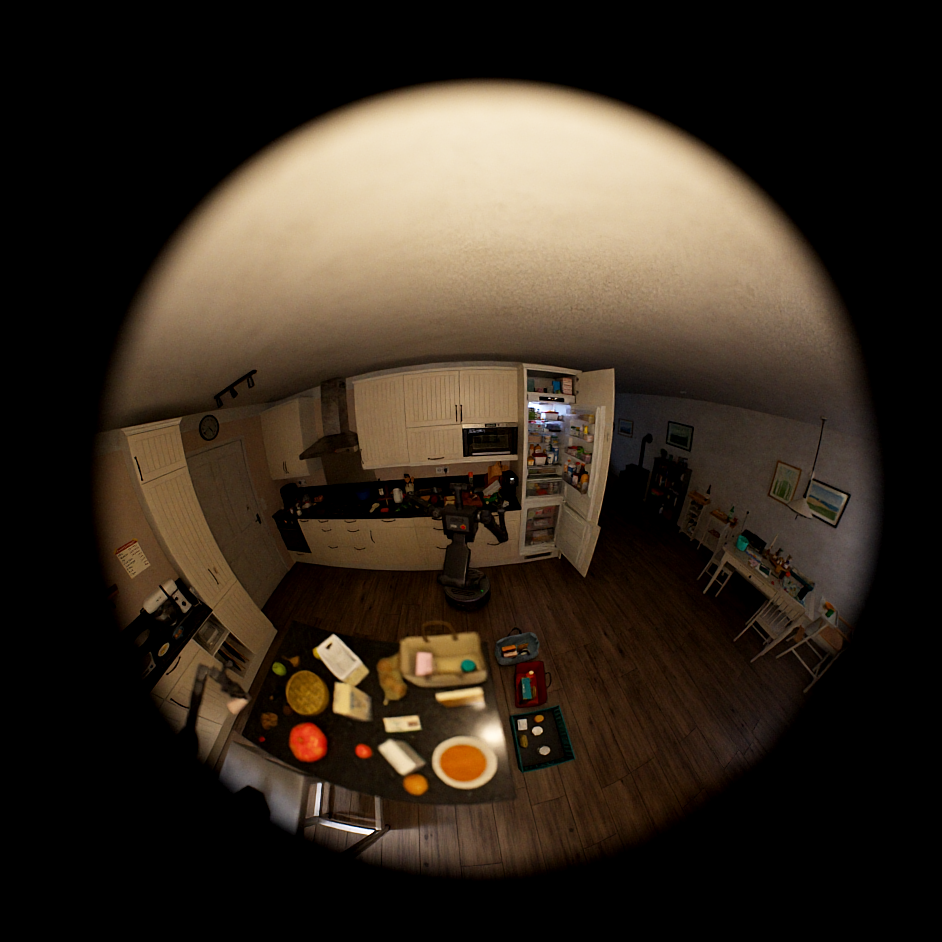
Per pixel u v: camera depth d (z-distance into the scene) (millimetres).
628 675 991
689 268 172
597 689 968
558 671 1239
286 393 1702
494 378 2043
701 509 2340
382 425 2046
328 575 2216
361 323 773
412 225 216
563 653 1414
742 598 1010
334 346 962
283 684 324
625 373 2090
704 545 2297
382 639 1518
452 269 471
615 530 3256
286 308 343
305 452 1881
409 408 2035
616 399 4821
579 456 1884
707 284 181
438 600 2120
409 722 407
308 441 2047
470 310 866
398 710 458
